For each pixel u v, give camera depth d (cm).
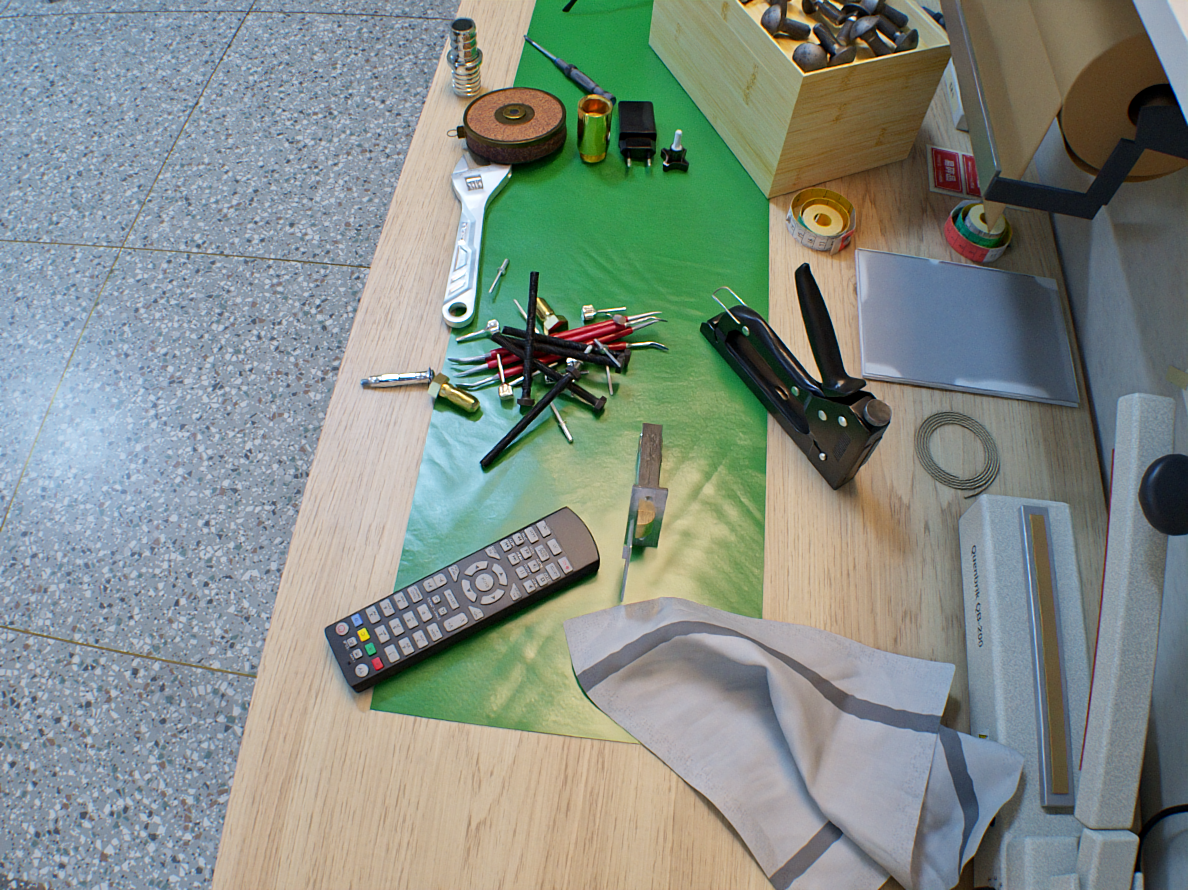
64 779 136.4
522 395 71.3
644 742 60.0
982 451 72.7
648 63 93.5
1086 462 72.8
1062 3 51.6
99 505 161.0
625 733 60.3
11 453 164.9
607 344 74.6
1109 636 48.4
